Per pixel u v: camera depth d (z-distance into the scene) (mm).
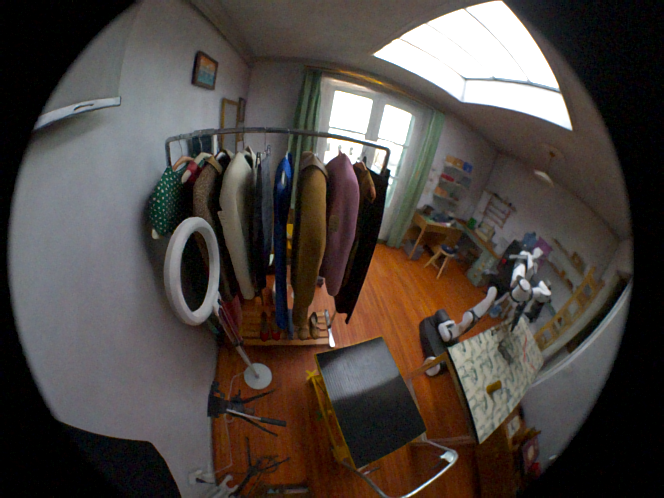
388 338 1683
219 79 772
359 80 1493
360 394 737
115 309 326
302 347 1513
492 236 2321
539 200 1366
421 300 2160
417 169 2155
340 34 665
